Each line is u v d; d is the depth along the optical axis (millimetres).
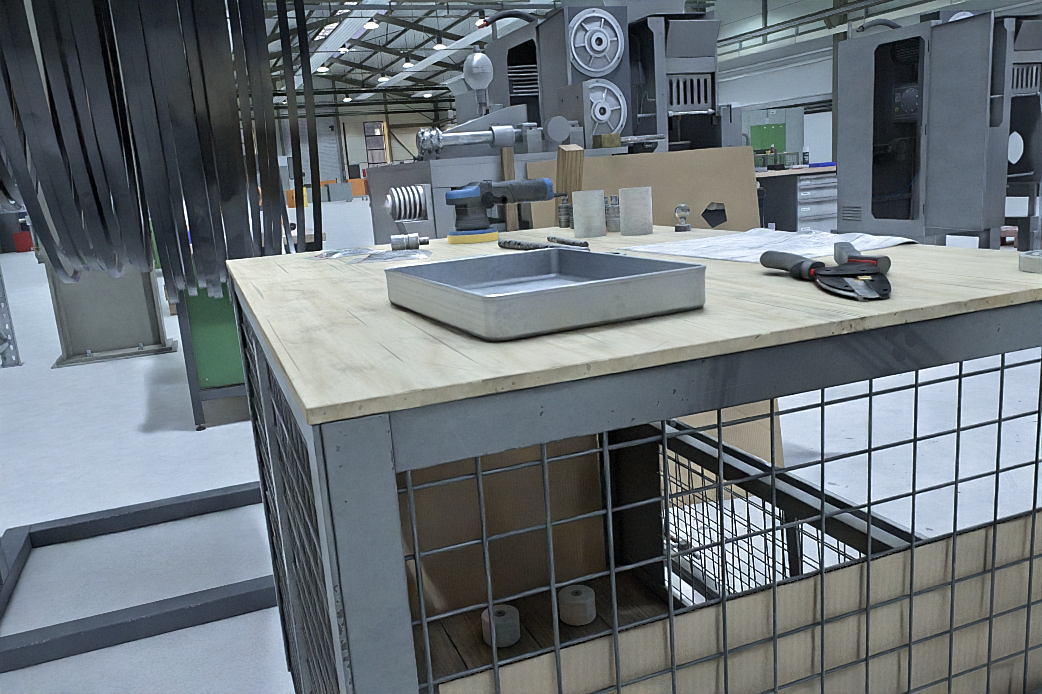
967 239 9091
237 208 2088
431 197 2599
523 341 689
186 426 4132
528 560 1992
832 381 694
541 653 651
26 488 3412
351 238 16308
